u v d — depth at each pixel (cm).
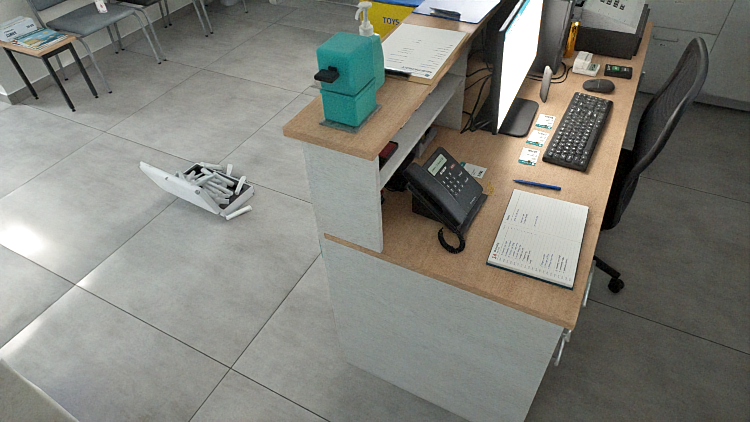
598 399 168.4
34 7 334.2
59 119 323.6
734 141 270.2
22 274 224.1
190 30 422.0
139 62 380.7
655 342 183.1
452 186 132.4
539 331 114.7
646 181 249.6
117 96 342.6
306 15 433.7
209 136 299.8
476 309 121.1
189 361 187.0
